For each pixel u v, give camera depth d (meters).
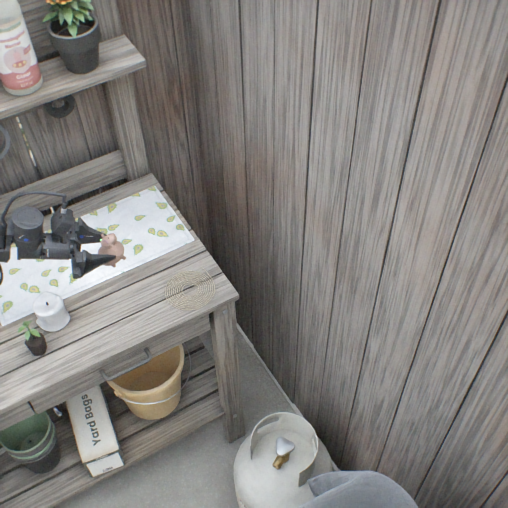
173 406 2.149
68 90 1.478
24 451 1.876
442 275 1.194
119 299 1.673
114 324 1.629
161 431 2.132
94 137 1.853
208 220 2.356
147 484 2.278
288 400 2.455
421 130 1.071
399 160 1.159
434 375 1.379
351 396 1.853
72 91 1.485
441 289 1.217
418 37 0.981
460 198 1.057
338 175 1.380
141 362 1.639
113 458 2.001
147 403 1.964
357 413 1.873
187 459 2.328
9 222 1.367
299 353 2.103
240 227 2.080
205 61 1.751
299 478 1.863
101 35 1.561
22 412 1.591
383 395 1.658
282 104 1.464
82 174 1.842
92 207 1.864
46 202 1.846
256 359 2.559
